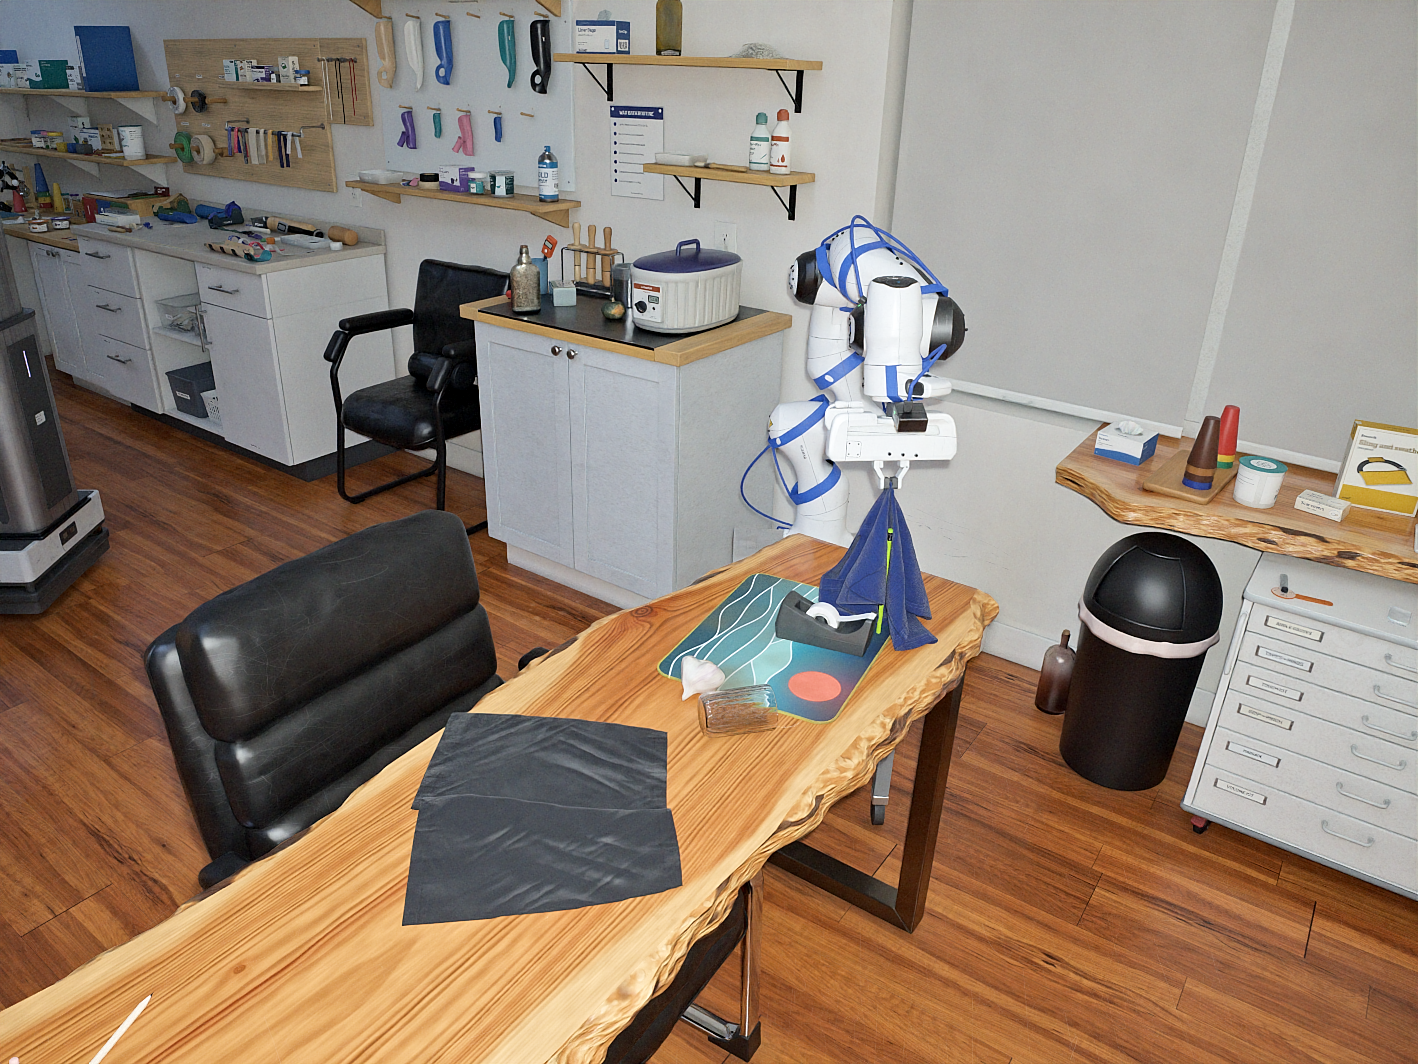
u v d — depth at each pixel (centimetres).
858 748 139.1
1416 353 223.9
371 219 407.2
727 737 140.0
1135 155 244.8
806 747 138.4
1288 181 227.5
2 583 295.8
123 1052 91.9
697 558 303.4
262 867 114.5
